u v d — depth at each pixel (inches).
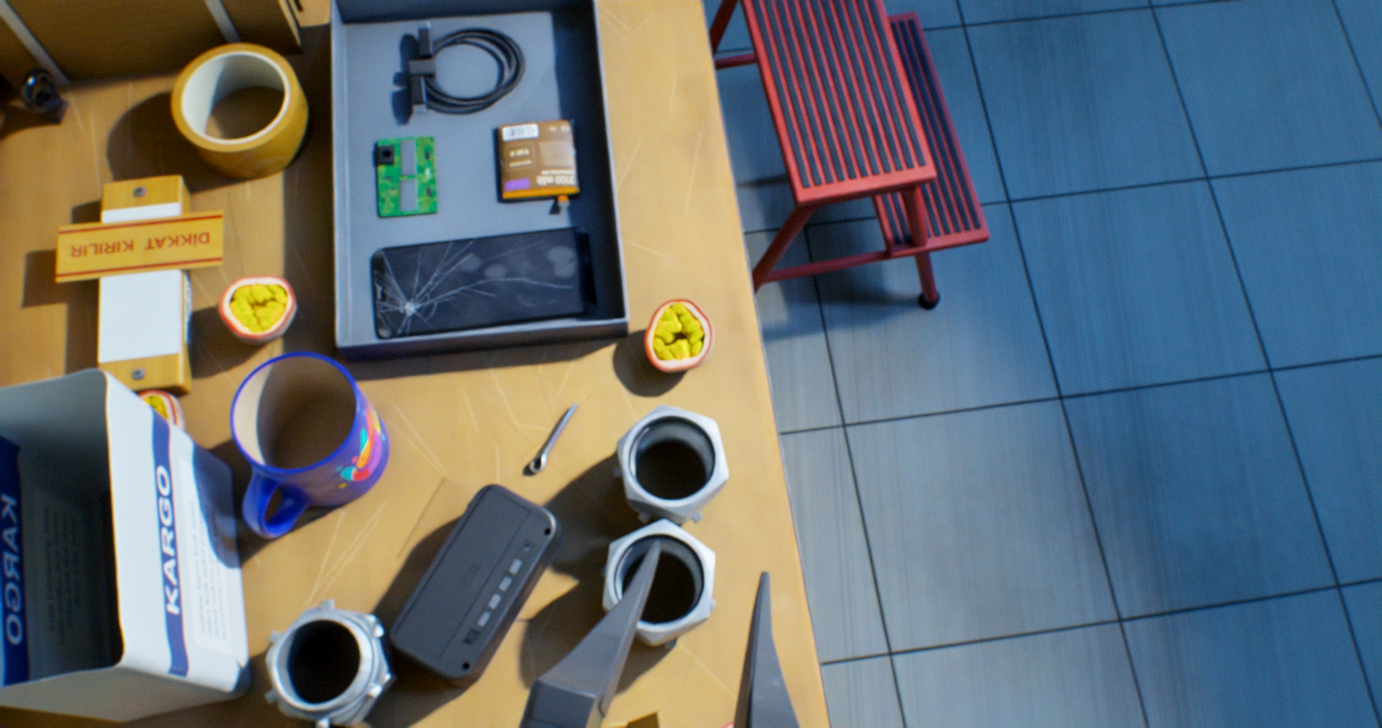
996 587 67.01
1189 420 70.92
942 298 72.83
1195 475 69.79
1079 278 73.72
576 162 36.79
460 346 34.34
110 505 32.92
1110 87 78.48
